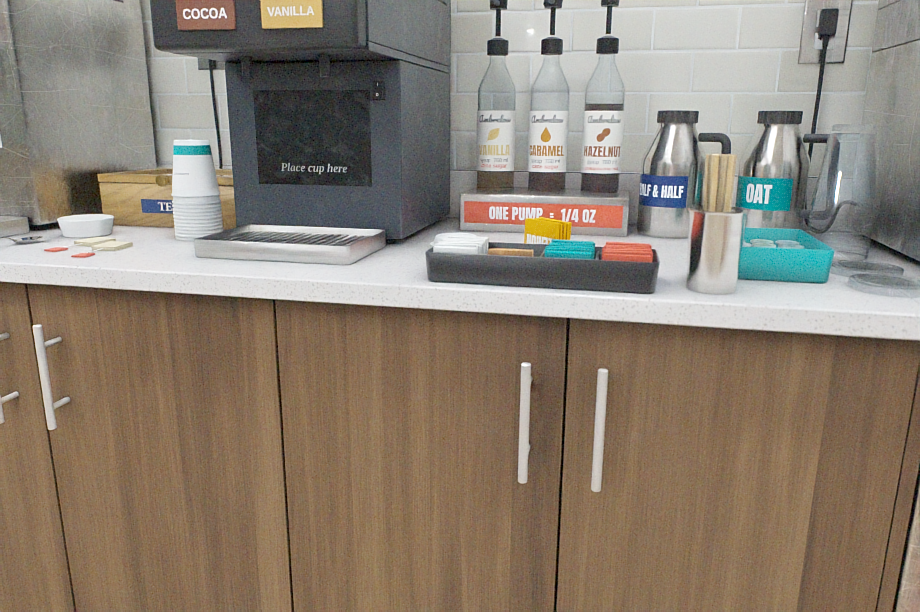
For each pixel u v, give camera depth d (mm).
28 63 1246
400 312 937
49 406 1052
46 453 1129
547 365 911
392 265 1019
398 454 990
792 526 892
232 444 1047
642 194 1292
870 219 1208
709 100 1374
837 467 861
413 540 1019
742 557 916
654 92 1393
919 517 852
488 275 892
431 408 962
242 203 1214
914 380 818
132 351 1046
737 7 1325
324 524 1046
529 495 961
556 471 944
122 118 1487
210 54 1036
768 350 846
